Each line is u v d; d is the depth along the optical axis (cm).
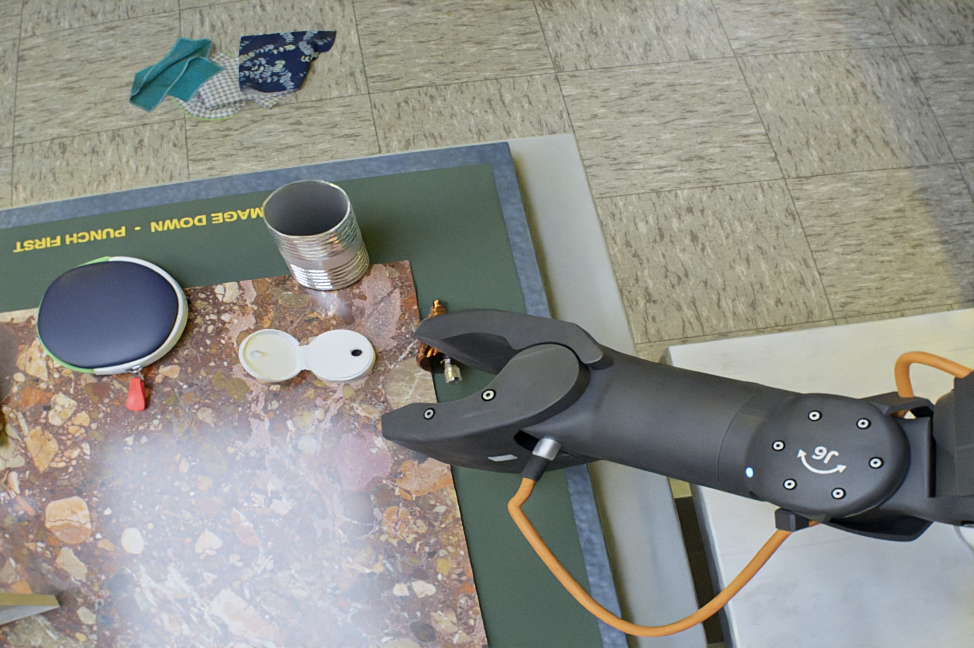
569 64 185.9
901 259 171.1
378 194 74.7
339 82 185.8
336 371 68.7
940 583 64.1
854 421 44.8
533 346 55.5
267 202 65.4
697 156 178.7
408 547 65.7
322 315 71.3
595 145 179.8
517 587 64.9
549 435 54.2
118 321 68.9
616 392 52.5
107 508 67.0
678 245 172.9
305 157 180.5
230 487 67.4
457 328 59.2
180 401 69.5
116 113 185.2
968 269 170.2
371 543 65.9
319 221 71.2
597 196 176.4
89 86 187.7
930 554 64.9
